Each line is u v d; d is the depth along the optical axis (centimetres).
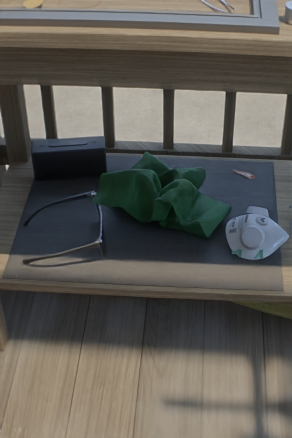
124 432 124.9
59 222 137.2
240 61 96.5
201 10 97.2
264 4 96.7
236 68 97.2
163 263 129.7
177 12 93.7
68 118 281.9
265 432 125.8
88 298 149.4
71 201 142.4
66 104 289.8
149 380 133.9
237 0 100.2
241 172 151.4
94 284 125.3
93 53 96.2
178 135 275.0
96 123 279.7
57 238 134.0
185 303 149.3
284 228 138.3
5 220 137.4
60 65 97.5
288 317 146.3
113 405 129.2
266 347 141.0
